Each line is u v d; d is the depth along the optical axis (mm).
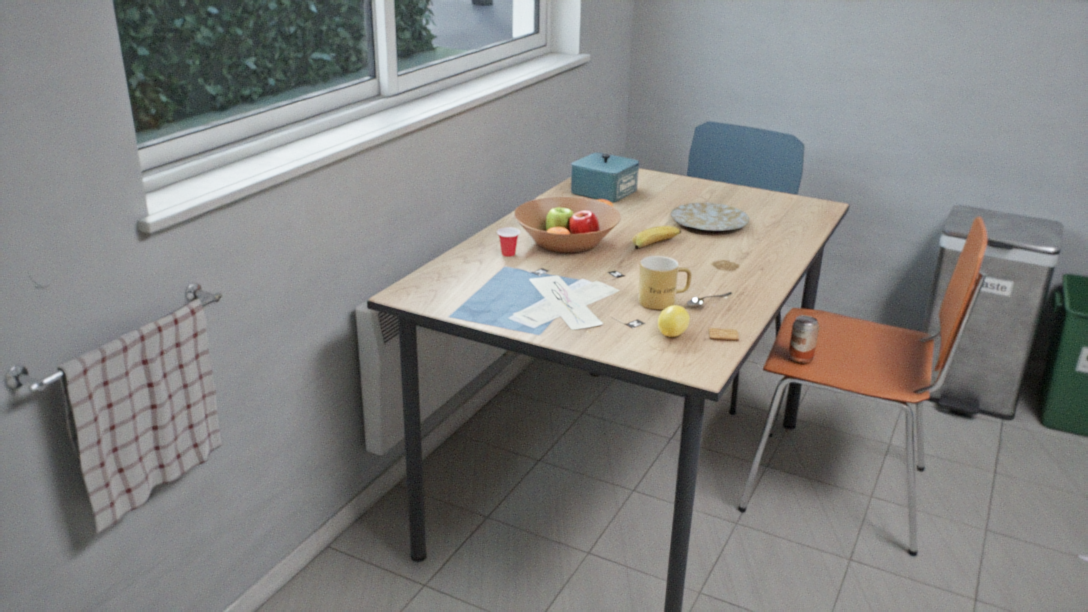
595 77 3320
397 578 2340
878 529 2551
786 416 2977
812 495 2681
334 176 2157
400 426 2504
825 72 3257
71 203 1563
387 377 2386
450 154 2579
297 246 2095
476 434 2926
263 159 2028
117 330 1704
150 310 1762
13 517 1596
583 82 3241
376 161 2286
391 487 2663
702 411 1841
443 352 2616
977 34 2998
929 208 3269
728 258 2320
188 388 1794
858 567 2413
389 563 2388
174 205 1760
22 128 1458
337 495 2451
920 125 3180
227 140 2027
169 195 1808
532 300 2076
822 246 2437
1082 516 2621
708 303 2084
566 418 3018
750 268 2266
